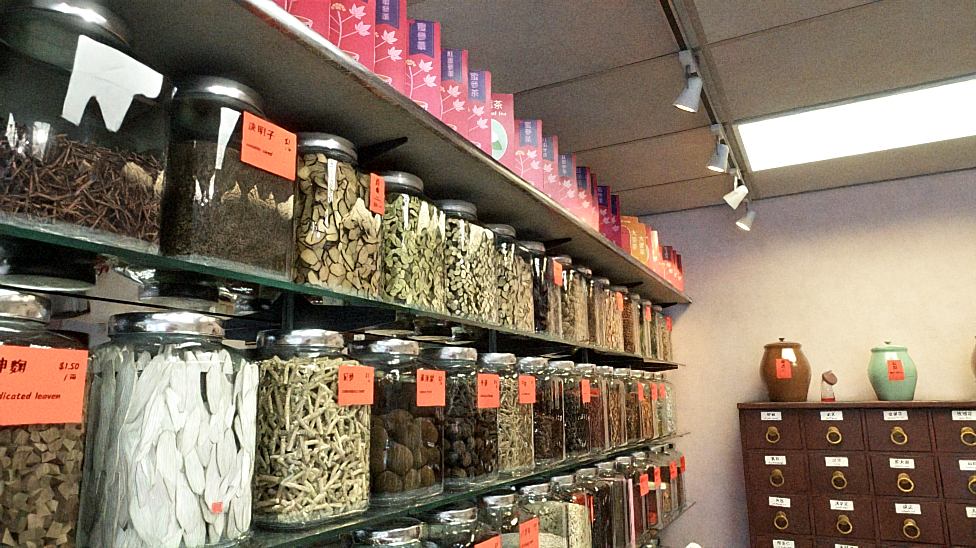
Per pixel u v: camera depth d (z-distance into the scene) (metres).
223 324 0.890
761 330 3.321
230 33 0.882
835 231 3.236
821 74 2.103
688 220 3.587
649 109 2.338
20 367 0.622
